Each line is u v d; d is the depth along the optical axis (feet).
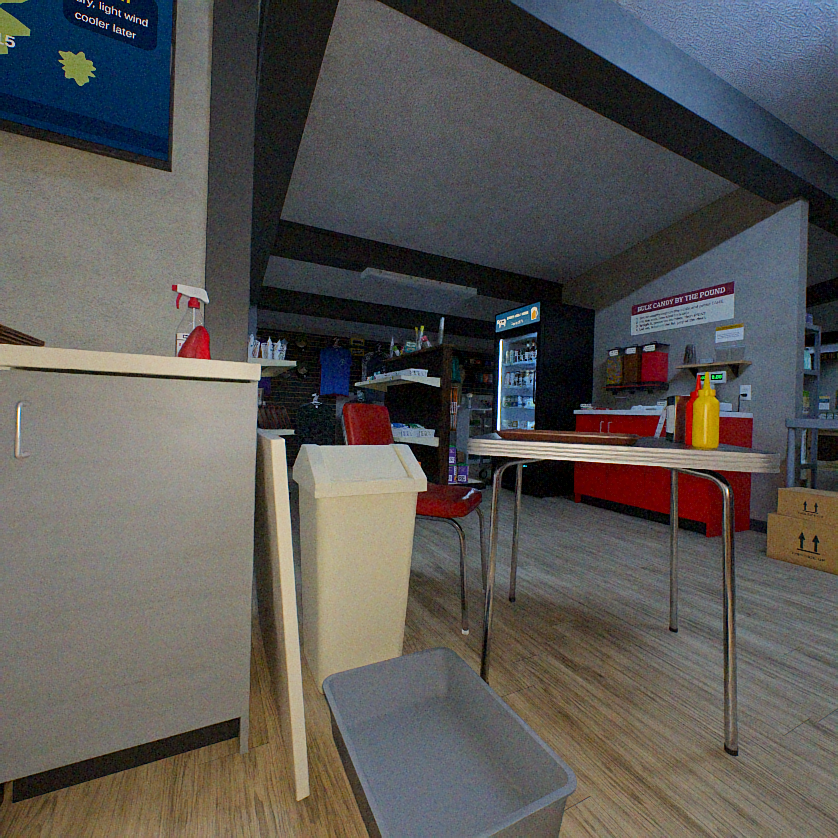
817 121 8.418
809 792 2.963
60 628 2.598
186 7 4.368
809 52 6.861
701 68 7.160
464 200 10.794
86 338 4.031
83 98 3.808
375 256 12.595
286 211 10.965
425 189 10.312
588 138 8.880
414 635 4.927
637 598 6.132
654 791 2.940
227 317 4.564
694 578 6.980
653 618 5.524
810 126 8.566
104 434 2.686
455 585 6.410
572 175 10.006
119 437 2.723
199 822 2.623
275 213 10.010
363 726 3.460
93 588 2.672
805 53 6.882
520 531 9.542
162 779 2.918
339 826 2.626
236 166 4.581
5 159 3.745
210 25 4.473
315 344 19.801
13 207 3.775
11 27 3.576
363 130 8.451
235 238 4.588
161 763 3.050
